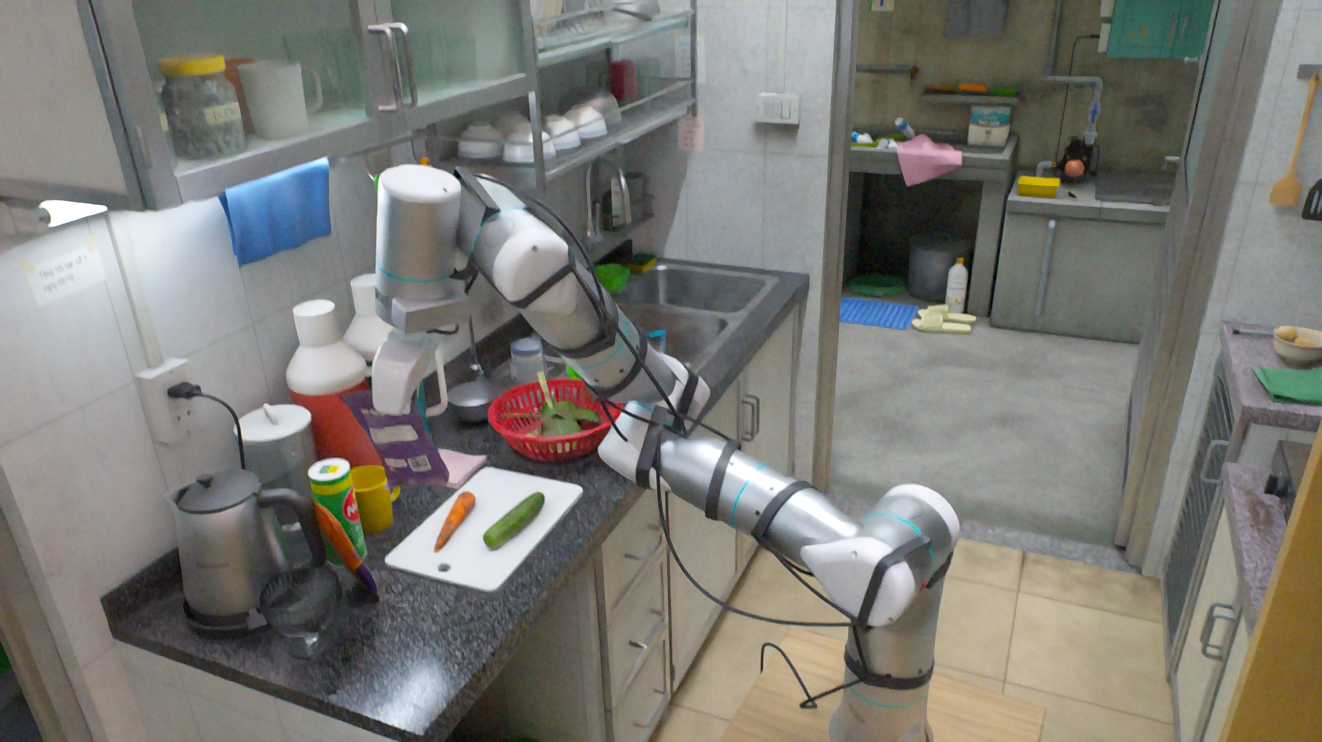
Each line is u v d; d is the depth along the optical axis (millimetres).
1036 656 2576
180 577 1615
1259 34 2237
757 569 2955
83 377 1416
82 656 1487
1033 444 3591
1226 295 2459
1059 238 4312
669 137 2899
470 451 1984
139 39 1048
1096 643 2615
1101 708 2403
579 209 2769
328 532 1464
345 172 1858
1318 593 590
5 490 1349
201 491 1449
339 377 1695
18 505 1354
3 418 1315
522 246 1111
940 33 4741
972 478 3390
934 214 5123
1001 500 3259
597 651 1922
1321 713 622
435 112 1545
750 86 2733
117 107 1058
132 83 1048
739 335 2490
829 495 3318
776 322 2633
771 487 1320
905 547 1224
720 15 2684
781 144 2767
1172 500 2740
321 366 1688
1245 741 652
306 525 1483
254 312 1700
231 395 1681
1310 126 2237
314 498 1591
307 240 1705
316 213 1711
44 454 1378
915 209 5153
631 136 2382
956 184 5012
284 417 1651
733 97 2767
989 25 4534
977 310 4716
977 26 4546
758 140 2790
